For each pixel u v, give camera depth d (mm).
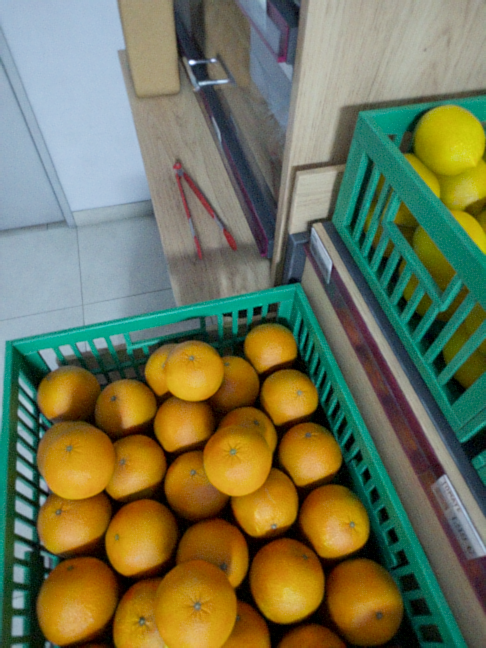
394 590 437
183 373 505
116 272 1696
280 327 618
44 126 1489
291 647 414
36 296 1617
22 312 1573
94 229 1835
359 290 492
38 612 427
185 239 816
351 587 435
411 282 430
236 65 939
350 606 426
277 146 752
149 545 451
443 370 385
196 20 1162
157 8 967
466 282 330
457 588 394
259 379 653
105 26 1305
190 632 362
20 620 1040
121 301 1613
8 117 1462
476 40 484
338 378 526
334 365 536
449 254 342
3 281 1656
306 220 573
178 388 512
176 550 480
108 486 500
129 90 1135
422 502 425
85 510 471
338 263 514
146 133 1020
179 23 1170
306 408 557
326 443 518
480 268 313
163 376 573
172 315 583
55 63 1347
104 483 462
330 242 534
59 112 1466
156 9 968
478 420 349
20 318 1557
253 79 903
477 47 491
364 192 509
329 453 514
